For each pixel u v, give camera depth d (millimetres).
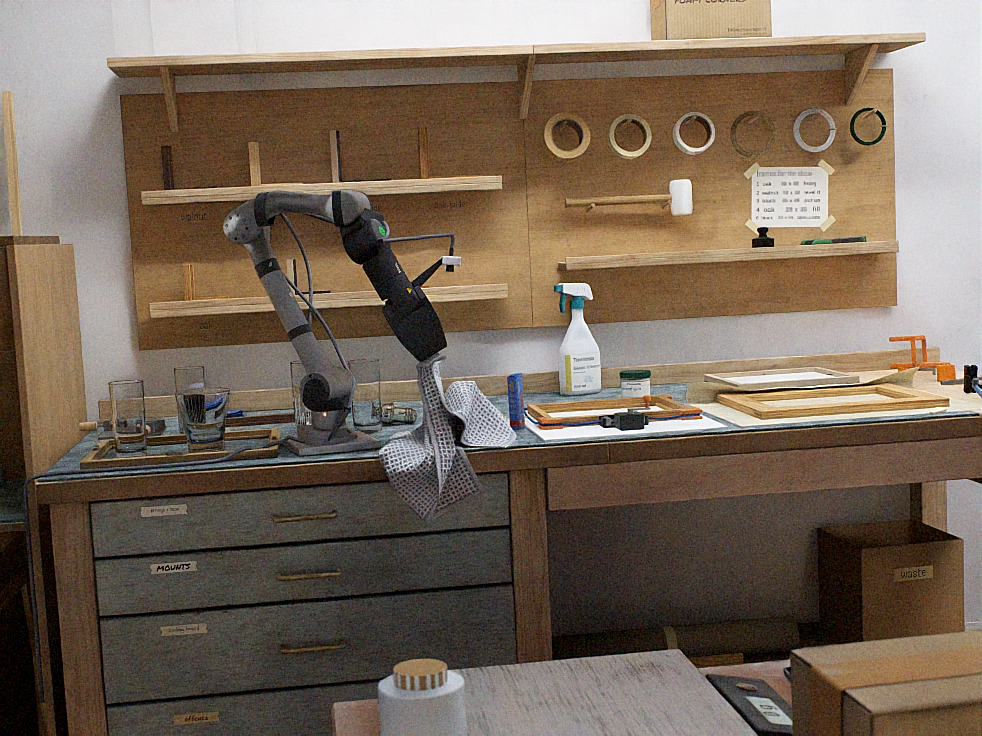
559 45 3085
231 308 3139
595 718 1287
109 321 3201
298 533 2494
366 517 2509
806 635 3367
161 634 2477
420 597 2538
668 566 3452
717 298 3383
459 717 1094
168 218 3179
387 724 1089
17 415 2998
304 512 2492
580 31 3288
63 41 3125
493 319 3309
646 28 3310
